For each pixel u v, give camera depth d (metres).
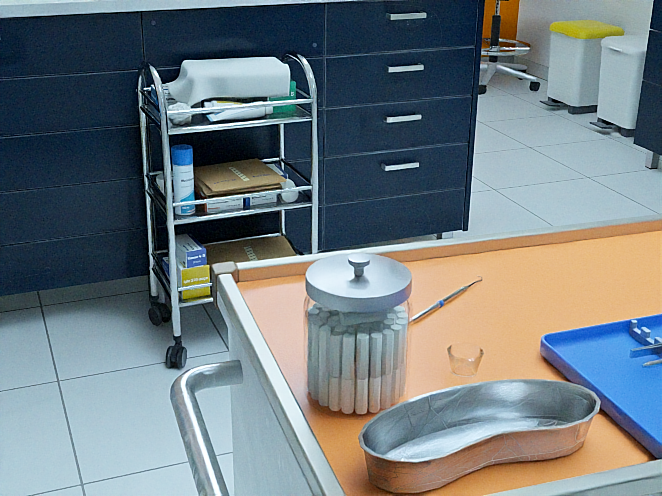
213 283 0.989
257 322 0.911
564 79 4.841
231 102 2.353
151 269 2.619
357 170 2.803
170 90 2.359
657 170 4.018
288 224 2.786
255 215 2.735
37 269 2.554
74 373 2.423
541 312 0.938
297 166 2.726
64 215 2.526
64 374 2.418
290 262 1.006
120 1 2.357
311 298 0.738
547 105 5.016
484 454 0.690
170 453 2.109
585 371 0.825
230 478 2.029
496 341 0.882
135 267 2.657
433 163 2.892
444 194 2.950
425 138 2.848
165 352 2.529
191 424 0.859
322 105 2.683
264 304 0.947
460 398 0.741
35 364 2.462
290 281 0.998
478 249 1.073
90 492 1.979
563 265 1.044
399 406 0.714
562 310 0.942
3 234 2.484
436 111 2.828
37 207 2.491
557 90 4.916
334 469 0.697
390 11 2.652
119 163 2.528
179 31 2.455
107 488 1.992
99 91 2.437
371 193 2.851
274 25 2.543
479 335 0.892
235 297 0.925
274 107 2.384
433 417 0.734
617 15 4.884
